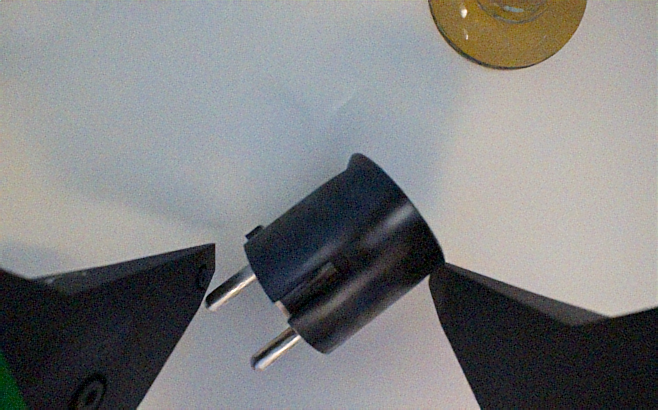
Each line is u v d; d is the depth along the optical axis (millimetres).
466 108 130
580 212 131
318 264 83
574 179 131
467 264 130
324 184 95
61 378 55
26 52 126
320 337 87
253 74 128
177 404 128
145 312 75
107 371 65
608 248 132
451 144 130
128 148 127
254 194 128
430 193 130
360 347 129
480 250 130
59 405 55
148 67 127
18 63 126
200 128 128
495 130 130
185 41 128
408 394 130
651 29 132
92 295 59
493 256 131
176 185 128
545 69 131
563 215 131
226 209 128
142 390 77
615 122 132
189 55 128
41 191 126
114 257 127
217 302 102
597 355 54
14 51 126
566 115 131
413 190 130
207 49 128
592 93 131
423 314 130
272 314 128
